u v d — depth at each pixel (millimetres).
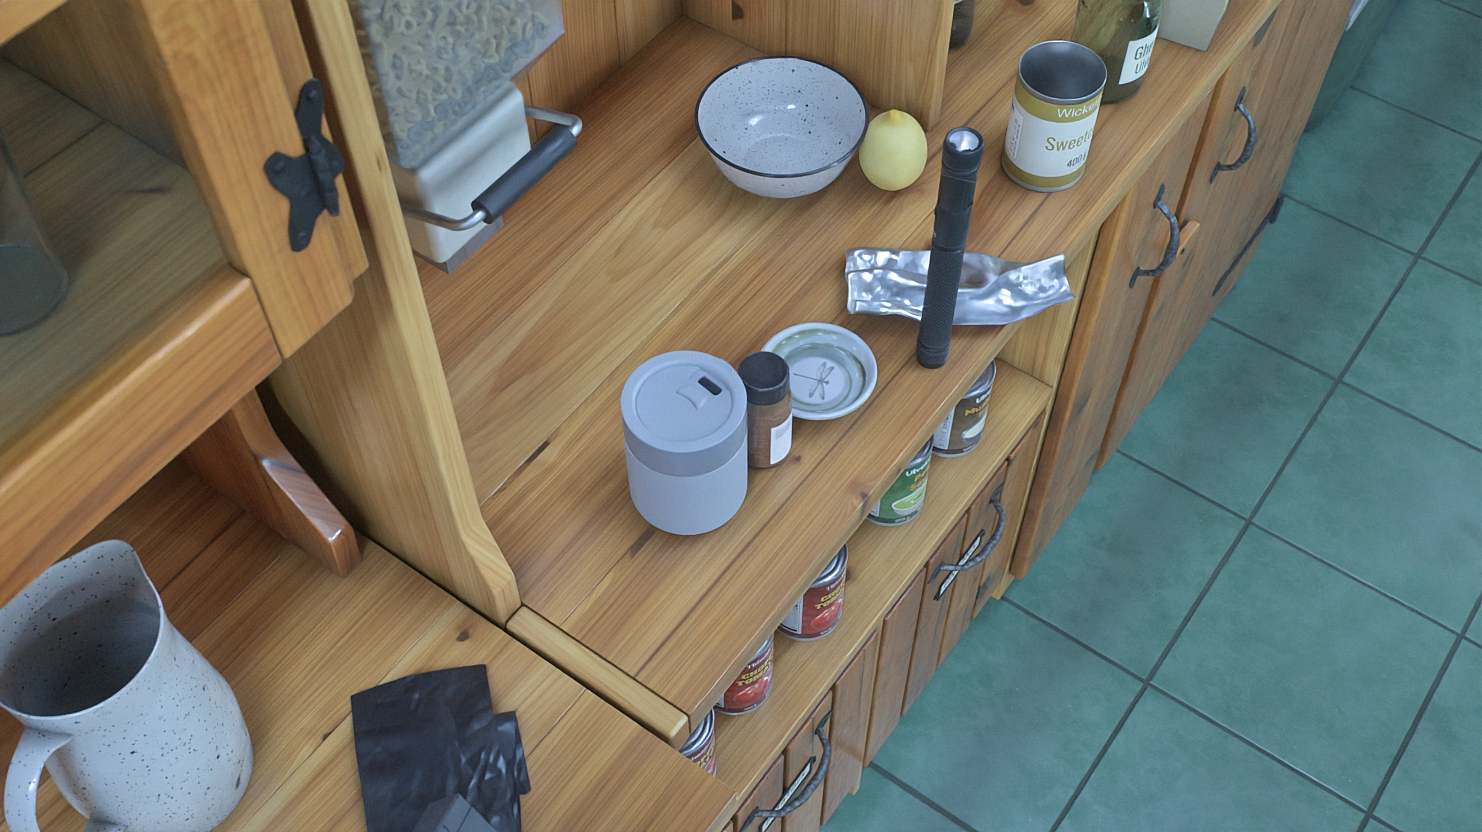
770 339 1265
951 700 2084
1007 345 1717
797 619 1502
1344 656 2119
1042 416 1745
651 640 1132
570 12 1378
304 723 1095
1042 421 1756
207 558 1174
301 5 701
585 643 1131
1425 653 2121
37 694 983
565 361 1282
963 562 1771
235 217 667
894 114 1330
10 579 661
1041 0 1544
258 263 694
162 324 679
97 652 1024
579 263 1345
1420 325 2455
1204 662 2114
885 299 1309
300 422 1107
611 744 1085
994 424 1688
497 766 1057
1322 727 2058
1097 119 1445
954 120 1445
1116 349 1802
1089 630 2144
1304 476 2290
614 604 1149
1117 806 1996
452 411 975
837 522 1190
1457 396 2374
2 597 663
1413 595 2173
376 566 1169
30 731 900
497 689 1110
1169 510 2257
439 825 846
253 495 1153
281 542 1182
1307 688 2091
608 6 1423
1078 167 1379
